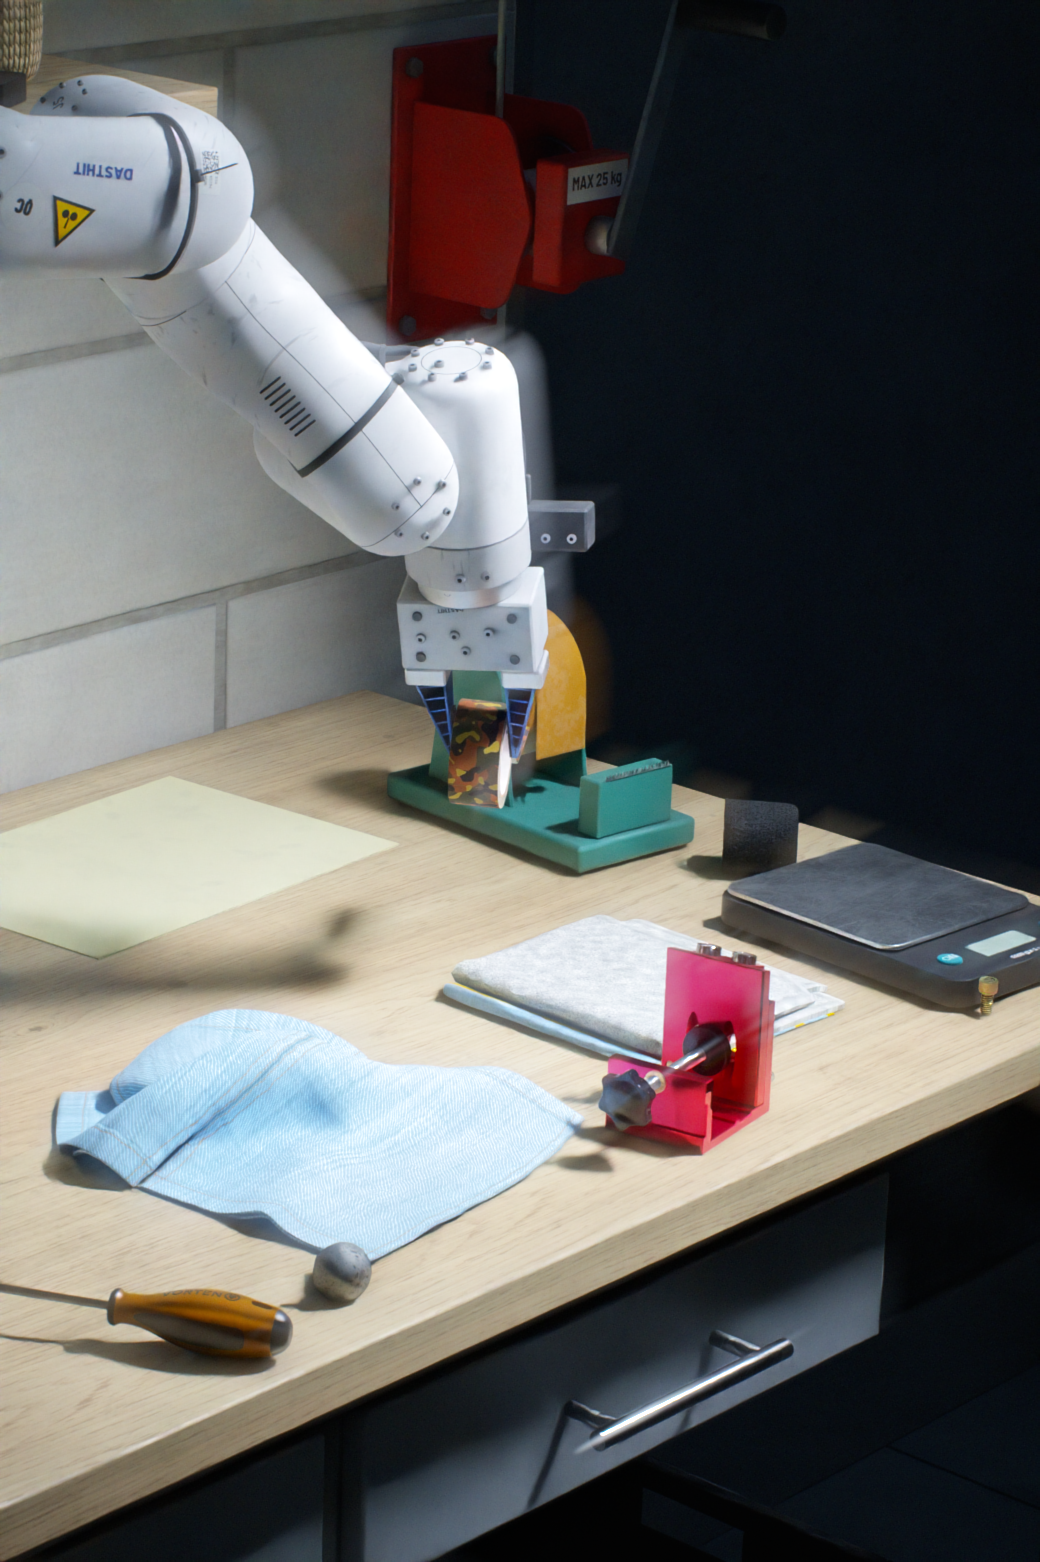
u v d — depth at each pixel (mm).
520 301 3339
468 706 2664
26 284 2949
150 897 2845
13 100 2637
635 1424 2406
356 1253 2272
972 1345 4337
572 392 3658
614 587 3762
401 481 2441
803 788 4045
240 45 3054
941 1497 4029
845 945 2755
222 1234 2352
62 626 3050
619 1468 3181
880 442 4010
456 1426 2355
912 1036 2664
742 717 3947
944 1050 2644
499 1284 2306
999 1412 4199
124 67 2972
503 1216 2388
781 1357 2500
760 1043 2515
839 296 3910
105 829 2970
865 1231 2618
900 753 4153
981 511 4162
